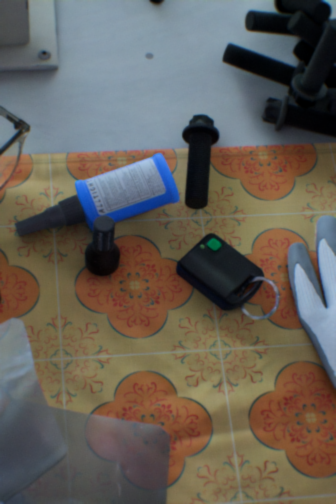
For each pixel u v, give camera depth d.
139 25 0.868
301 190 0.796
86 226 0.766
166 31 0.867
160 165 0.761
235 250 0.752
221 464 0.684
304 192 0.796
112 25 0.866
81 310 0.732
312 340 0.720
